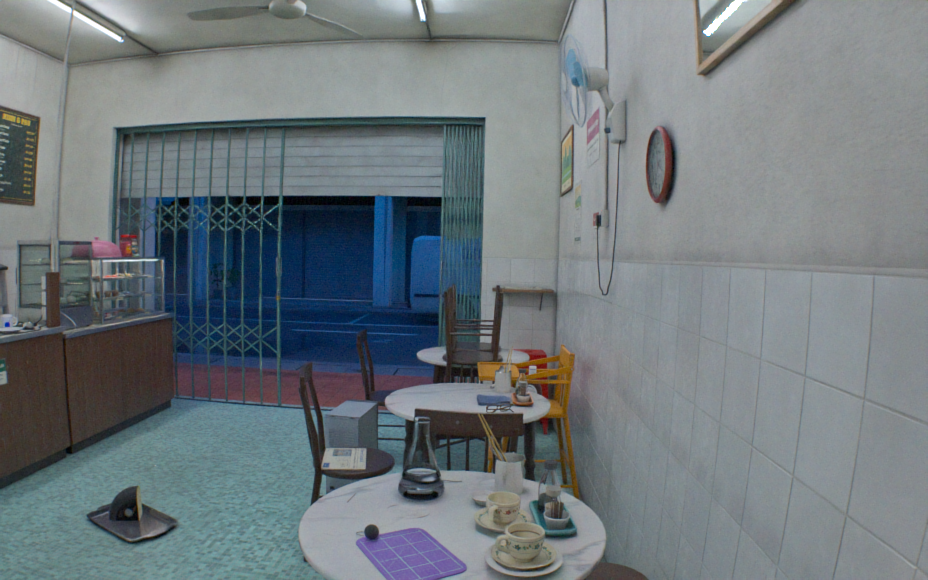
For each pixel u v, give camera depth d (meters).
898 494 0.701
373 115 5.025
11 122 4.389
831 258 0.949
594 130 3.359
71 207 5.191
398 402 2.633
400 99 5.009
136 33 4.508
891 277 0.765
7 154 4.384
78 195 5.182
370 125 5.236
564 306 4.520
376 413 3.246
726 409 1.391
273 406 5.250
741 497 1.253
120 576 2.173
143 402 4.467
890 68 0.747
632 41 2.418
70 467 3.299
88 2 3.757
